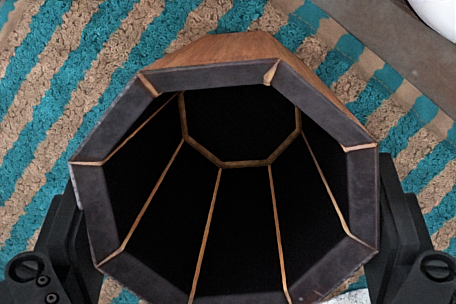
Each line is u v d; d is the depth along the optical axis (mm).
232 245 180
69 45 222
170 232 175
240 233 185
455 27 138
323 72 219
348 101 223
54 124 237
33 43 222
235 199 204
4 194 254
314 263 153
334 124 133
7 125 239
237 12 212
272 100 213
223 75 130
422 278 125
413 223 136
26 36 221
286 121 216
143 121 169
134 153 169
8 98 233
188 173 206
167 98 188
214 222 193
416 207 152
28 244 264
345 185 145
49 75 228
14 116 237
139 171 172
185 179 202
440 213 240
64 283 134
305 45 215
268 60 125
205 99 215
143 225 169
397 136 227
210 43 177
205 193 205
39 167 246
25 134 240
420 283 123
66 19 217
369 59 215
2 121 238
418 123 224
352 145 136
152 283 157
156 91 135
